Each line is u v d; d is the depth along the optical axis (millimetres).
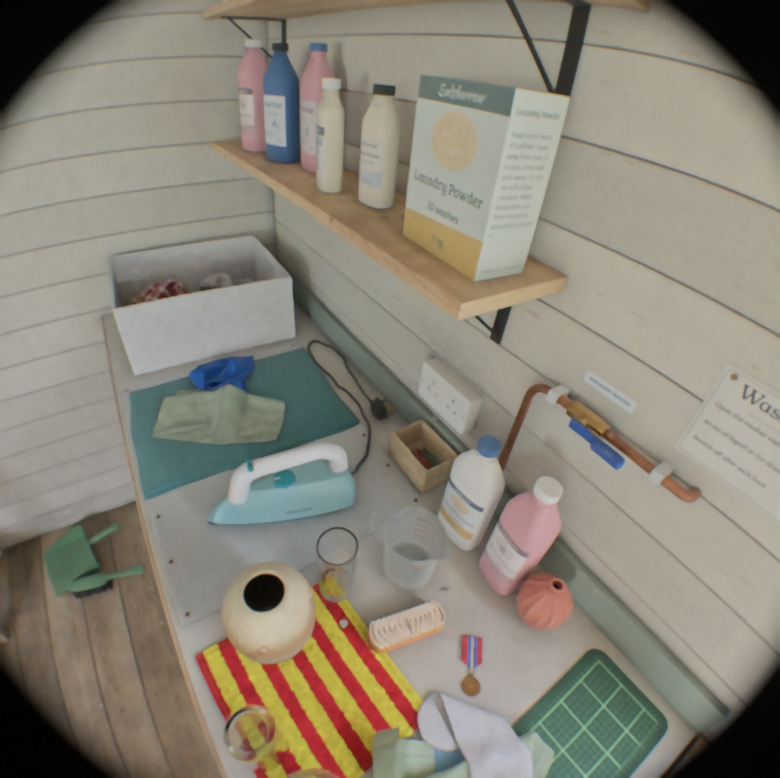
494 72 544
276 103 854
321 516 788
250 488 740
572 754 518
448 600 696
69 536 1580
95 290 1227
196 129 1132
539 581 633
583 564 680
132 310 967
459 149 465
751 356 394
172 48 972
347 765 496
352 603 678
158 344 1054
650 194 433
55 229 1067
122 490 1720
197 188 1232
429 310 842
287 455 722
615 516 603
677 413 482
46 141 930
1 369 1177
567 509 683
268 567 564
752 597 445
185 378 1068
